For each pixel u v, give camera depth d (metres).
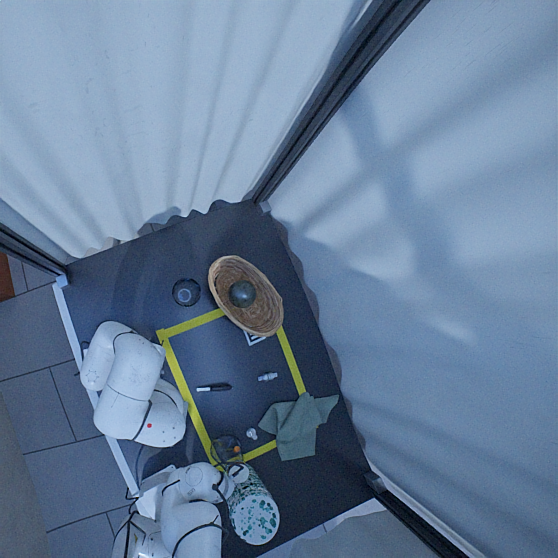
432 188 0.379
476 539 0.525
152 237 0.918
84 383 0.558
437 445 0.522
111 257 0.902
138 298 0.874
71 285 0.880
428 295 0.436
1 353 1.492
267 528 0.563
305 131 0.544
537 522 0.415
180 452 0.767
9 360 1.484
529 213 0.295
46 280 1.595
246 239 0.920
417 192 0.404
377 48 0.336
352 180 0.542
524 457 0.388
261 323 0.856
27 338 1.517
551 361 0.323
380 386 0.633
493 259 0.343
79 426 1.411
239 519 0.567
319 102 0.465
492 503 0.461
